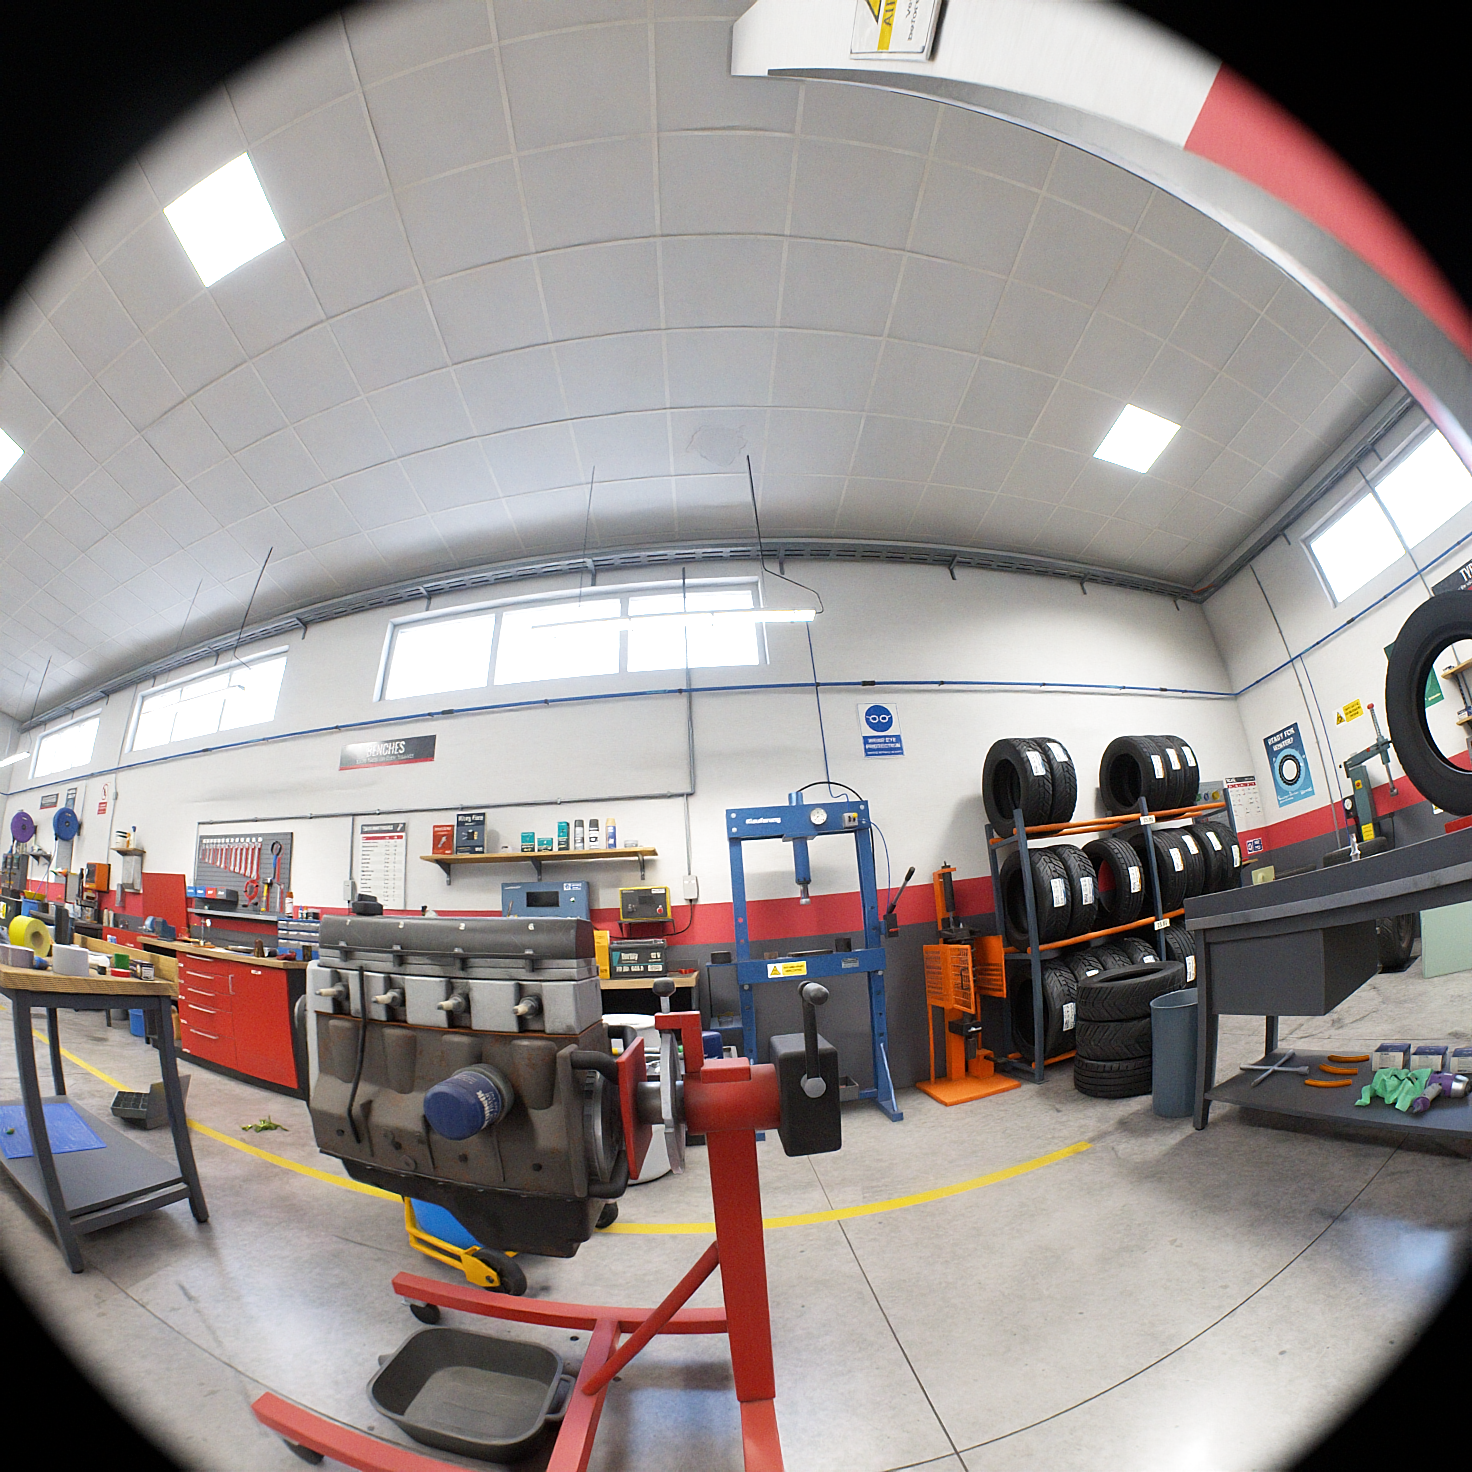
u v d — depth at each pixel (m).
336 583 3.695
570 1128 0.582
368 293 1.477
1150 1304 0.582
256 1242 0.803
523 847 3.239
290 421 2.042
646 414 2.792
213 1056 2.213
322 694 3.630
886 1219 1.444
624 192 1.335
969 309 1.979
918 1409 0.524
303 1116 2.030
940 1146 2.015
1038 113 0.087
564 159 1.099
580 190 1.283
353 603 3.684
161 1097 1.253
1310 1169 0.680
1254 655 3.611
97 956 0.821
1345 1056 0.920
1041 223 1.319
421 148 0.820
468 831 3.245
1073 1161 1.493
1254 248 0.131
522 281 1.727
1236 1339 0.330
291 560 3.239
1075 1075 2.249
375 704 3.617
